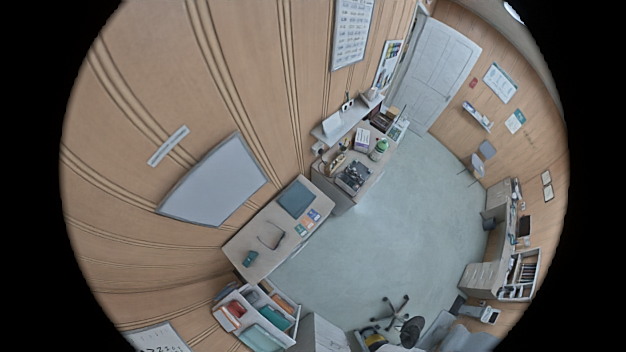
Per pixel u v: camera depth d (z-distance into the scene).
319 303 1.222
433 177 1.994
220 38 0.193
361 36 0.503
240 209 0.738
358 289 1.297
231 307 0.631
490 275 0.594
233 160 0.429
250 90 0.361
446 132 2.147
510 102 0.694
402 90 2.019
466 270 1.105
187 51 0.159
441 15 0.775
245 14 0.183
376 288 1.287
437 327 0.738
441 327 0.714
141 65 0.093
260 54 0.298
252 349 0.463
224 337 0.430
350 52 0.547
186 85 0.209
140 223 0.232
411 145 2.294
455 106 1.688
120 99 0.087
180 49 0.143
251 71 0.319
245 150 0.447
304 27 0.314
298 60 0.405
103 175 0.091
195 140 0.315
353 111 0.897
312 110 0.680
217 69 0.246
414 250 1.481
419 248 1.487
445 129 2.129
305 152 0.936
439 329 0.670
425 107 1.946
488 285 0.524
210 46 0.191
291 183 1.019
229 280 1.163
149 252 0.286
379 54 0.765
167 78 0.161
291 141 0.722
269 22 0.238
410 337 0.462
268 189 0.861
